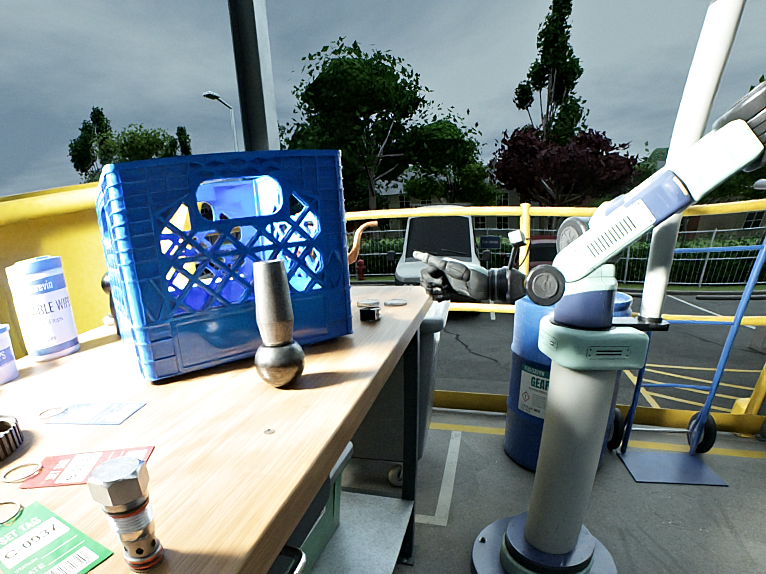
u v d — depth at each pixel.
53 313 0.777
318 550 1.130
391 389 1.608
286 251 0.583
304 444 0.380
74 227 1.370
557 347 0.936
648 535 1.341
